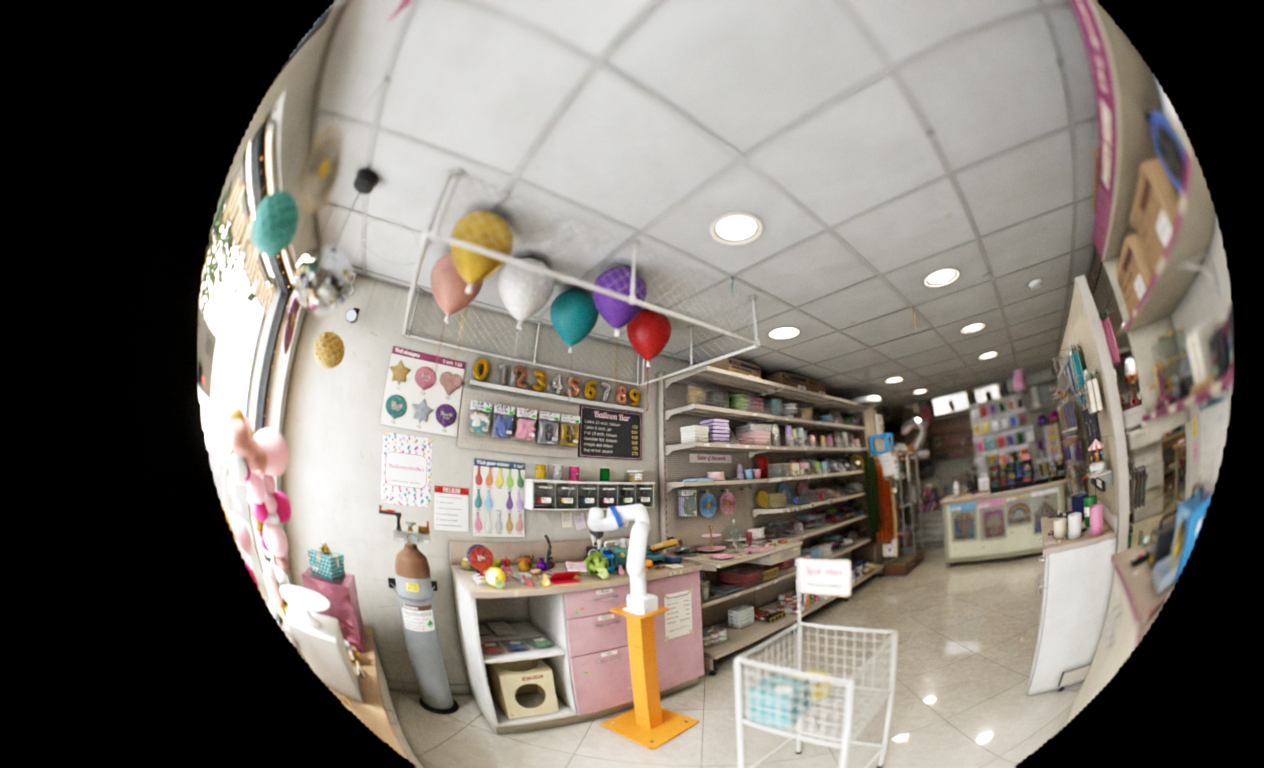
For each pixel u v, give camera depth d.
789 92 1.007
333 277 0.861
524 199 1.383
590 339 2.807
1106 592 0.883
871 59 0.866
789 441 3.621
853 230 1.690
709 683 1.953
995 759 0.503
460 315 2.131
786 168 1.325
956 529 3.980
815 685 1.114
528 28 0.718
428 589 1.377
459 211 1.380
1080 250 1.692
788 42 0.838
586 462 2.513
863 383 4.590
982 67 0.805
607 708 1.503
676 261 1.913
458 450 1.922
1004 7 0.569
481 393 2.105
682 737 1.308
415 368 1.843
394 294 1.829
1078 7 0.258
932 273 2.047
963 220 1.570
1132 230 0.809
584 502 2.255
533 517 2.129
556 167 1.246
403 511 1.574
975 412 5.191
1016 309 2.554
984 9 0.605
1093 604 0.913
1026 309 2.554
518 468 2.154
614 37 0.800
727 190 1.437
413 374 1.827
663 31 0.800
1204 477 0.387
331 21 0.316
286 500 0.854
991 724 0.835
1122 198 0.684
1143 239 0.593
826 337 3.015
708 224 1.639
